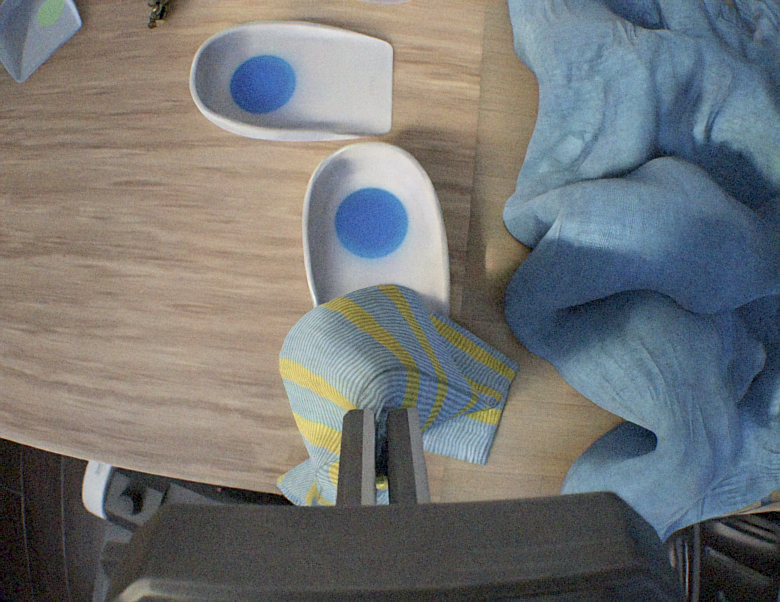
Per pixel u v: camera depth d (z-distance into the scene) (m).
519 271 0.306
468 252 0.350
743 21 0.347
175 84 0.347
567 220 0.275
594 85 0.301
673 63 0.281
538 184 0.338
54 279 0.335
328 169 0.326
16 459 1.227
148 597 0.095
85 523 1.226
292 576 0.099
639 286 0.285
